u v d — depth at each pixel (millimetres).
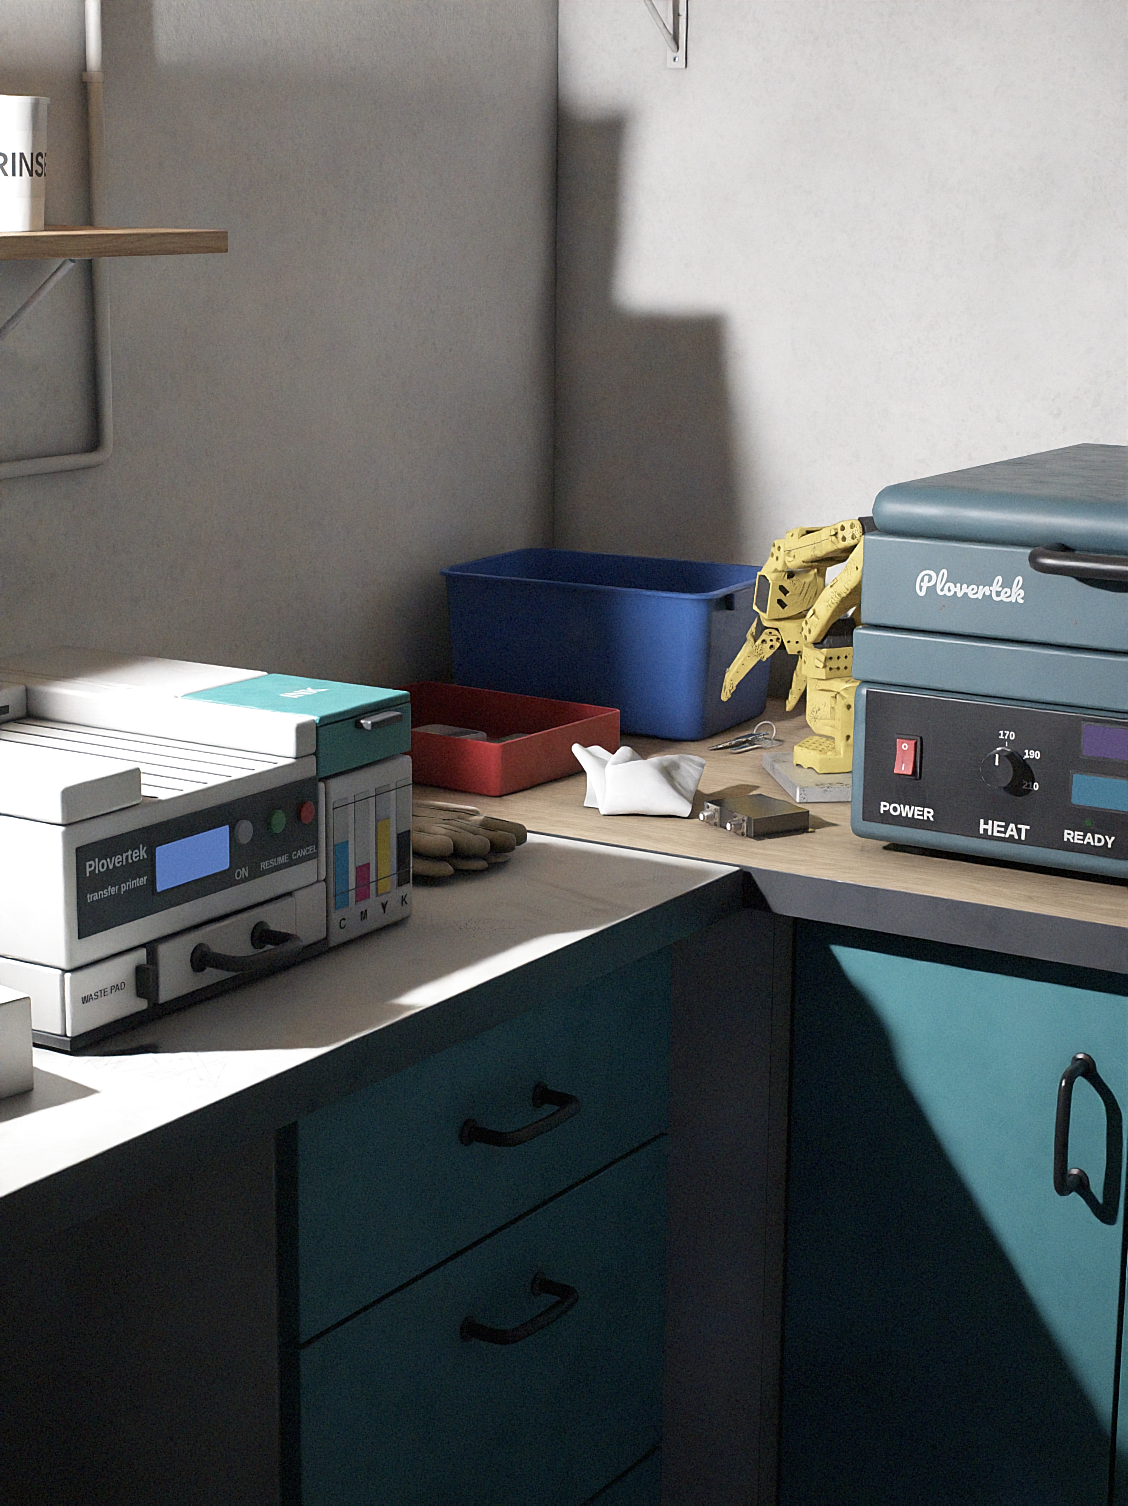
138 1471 1904
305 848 1883
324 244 2588
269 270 2522
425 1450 1954
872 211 2731
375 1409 1891
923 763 2172
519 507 2940
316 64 2544
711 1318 2370
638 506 2939
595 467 2959
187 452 2454
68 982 1690
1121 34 2563
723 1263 2353
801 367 2804
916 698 2165
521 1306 2046
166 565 2448
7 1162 1522
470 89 2763
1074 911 2062
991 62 2636
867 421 2775
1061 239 2631
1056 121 2612
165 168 2381
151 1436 1891
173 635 2469
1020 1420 2202
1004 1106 2159
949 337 2711
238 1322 1827
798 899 2166
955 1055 2174
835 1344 2284
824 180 2753
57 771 1703
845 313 2767
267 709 1906
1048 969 2117
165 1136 1587
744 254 2816
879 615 2176
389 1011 1800
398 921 2013
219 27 2419
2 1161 1524
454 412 2811
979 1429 2224
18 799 1684
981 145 2657
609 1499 2206
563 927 2003
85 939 1699
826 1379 2295
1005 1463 2217
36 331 2268
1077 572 2023
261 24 2468
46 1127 1578
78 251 2023
